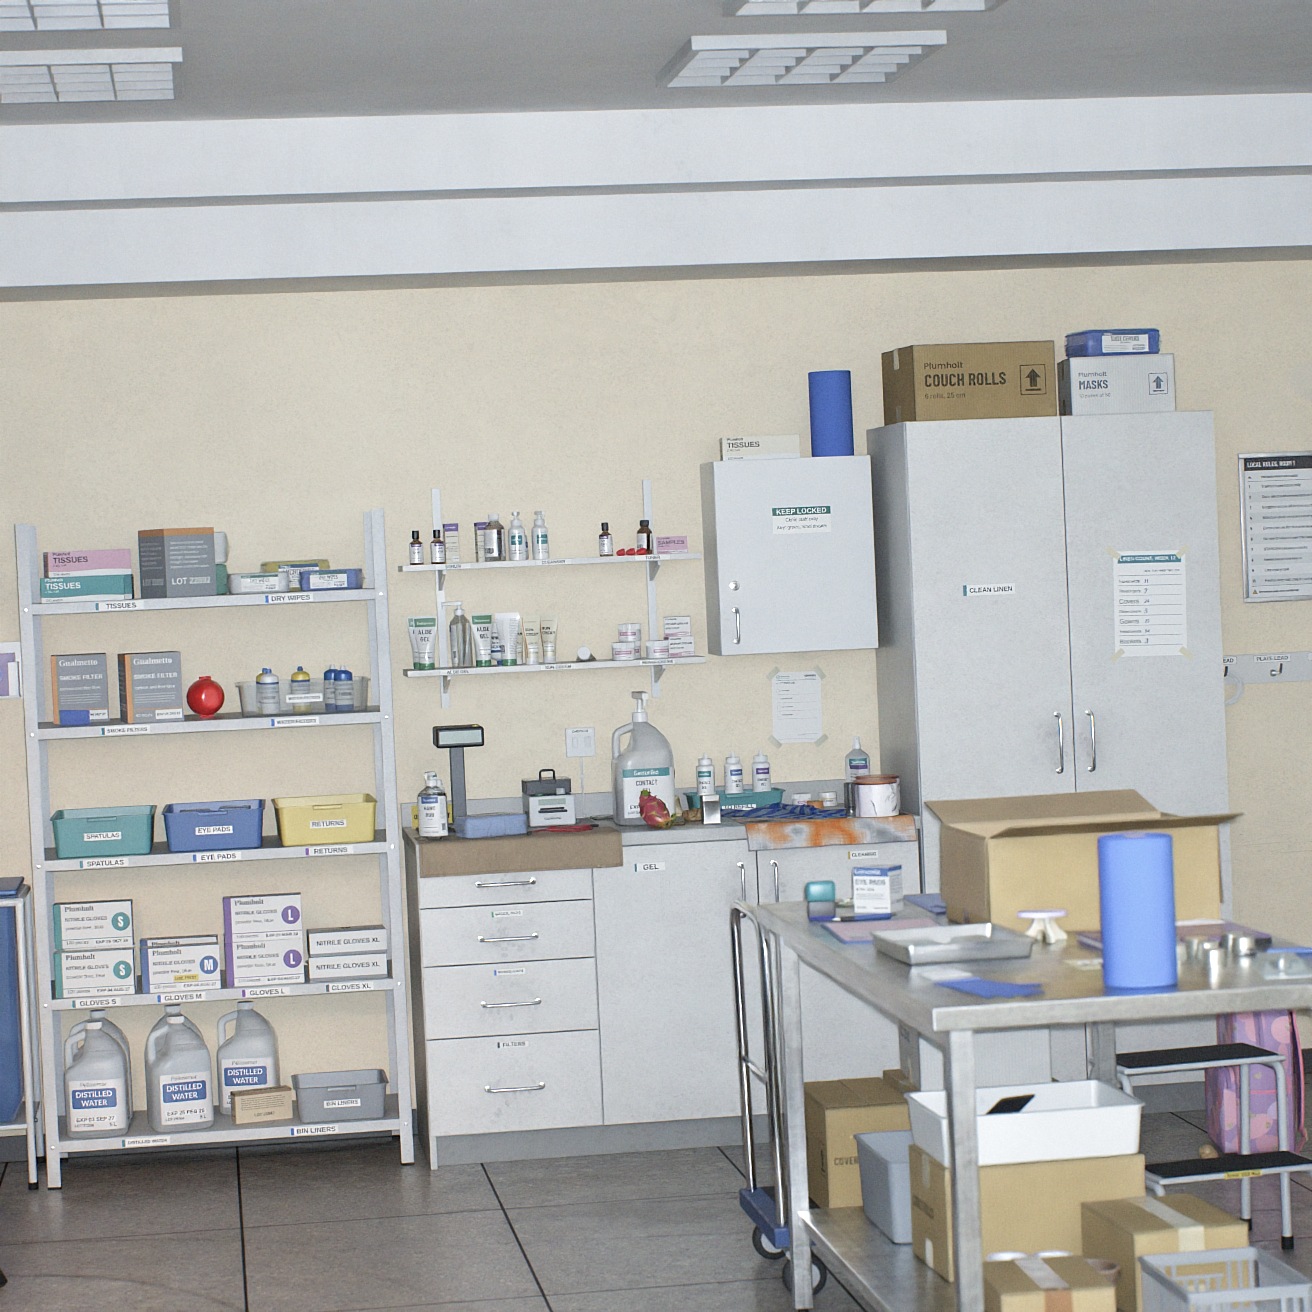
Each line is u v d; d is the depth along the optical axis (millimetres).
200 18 6965
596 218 8935
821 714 9562
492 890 8843
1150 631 9125
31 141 8481
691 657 9274
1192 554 9138
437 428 9387
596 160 8690
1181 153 8916
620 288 9452
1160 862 5399
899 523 9149
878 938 6012
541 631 9347
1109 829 6160
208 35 7190
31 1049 9211
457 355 9390
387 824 8908
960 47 7853
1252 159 8944
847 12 7072
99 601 8790
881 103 8792
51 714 9252
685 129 8722
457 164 8638
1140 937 5393
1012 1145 6200
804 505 9279
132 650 9279
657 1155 8921
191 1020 9328
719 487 9243
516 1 6929
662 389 9476
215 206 8789
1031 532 9071
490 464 9411
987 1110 6488
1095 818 6562
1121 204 9142
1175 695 9141
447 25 7199
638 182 8707
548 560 9208
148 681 8864
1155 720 9134
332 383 9341
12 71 7441
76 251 8740
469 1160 8922
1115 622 9111
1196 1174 7176
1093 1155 6229
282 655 9340
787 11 7053
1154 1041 9156
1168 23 7623
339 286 9169
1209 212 9178
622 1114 8907
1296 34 7881
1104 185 9134
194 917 9322
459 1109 8844
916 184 9015
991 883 6174
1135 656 9122
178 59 7334
